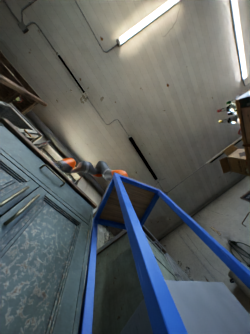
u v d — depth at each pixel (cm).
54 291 28.6
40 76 159.8
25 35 144.6
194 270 228.5
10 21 138.3
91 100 182.5
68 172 108.8
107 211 69.7
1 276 22.4
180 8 172.0
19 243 28.3
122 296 60.7
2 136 45.8
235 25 193.0
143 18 165.7
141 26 163.2
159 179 259.9
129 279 65.1
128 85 187.8
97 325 57.3
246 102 76.6
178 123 228.3
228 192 309.2
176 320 12.4
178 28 179.2
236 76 225.5
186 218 47.2
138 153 222.9
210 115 239.1
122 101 193.1
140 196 71.8
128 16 161.3
